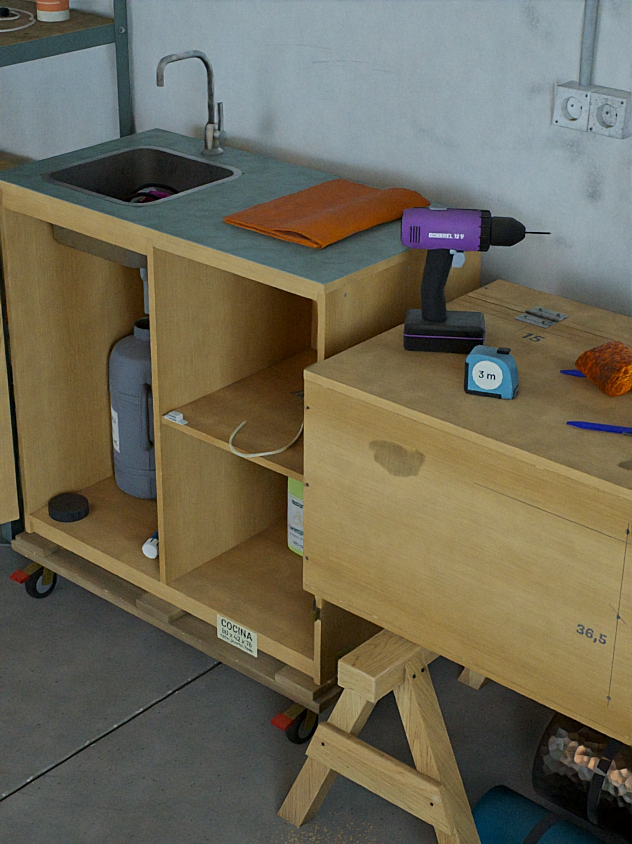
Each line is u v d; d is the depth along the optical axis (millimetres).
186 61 3136
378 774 2370
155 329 2678
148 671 2974
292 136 3011
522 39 2591
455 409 2144
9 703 2879
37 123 3521
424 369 2264
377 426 2199
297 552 3009
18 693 2907
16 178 2814
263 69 3003
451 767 2322
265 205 2653
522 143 2660
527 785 2682
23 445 3074
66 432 3155
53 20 3180
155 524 3112
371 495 2254
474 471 2105
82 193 2738
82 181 2910
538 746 2564
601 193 2588
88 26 3141
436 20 2694
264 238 2533
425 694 2295
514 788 2674
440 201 2821
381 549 2278
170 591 2905
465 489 2127
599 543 2002
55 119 3473
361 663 2249
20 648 3039
